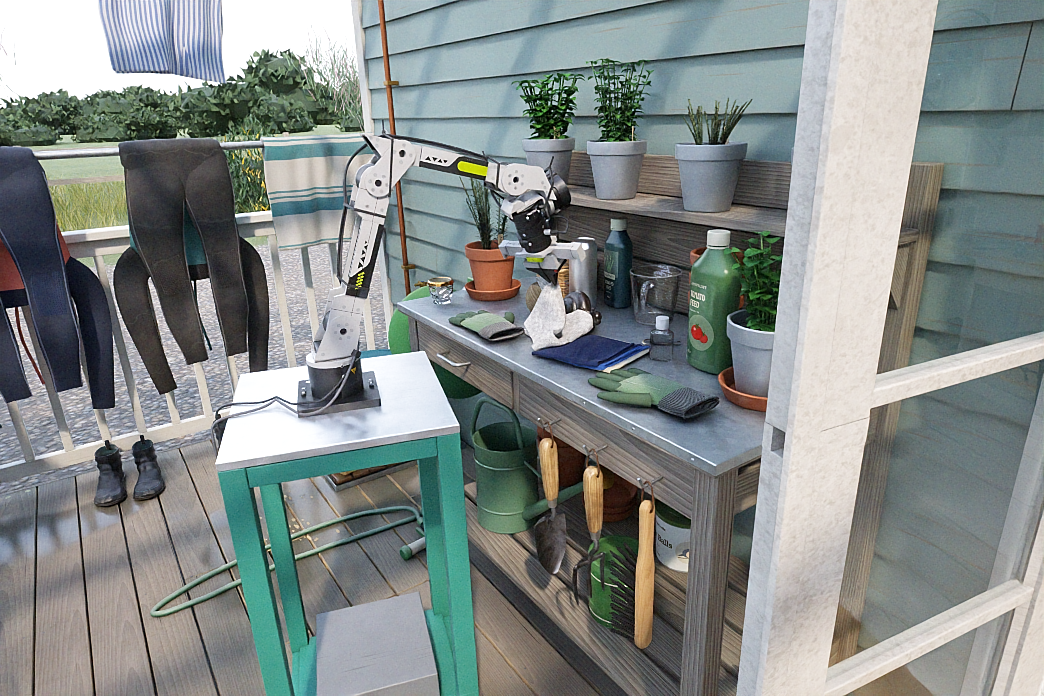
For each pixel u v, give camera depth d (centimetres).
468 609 122.9
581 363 122.2
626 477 110.3
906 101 56.1
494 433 177.7
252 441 106.2
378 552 211.1
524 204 122.7
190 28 237.5
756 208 131.4
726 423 100.6
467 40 213.4
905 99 55.9
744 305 138.8
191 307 248.2
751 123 134.2
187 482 255.0
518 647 172.2
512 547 165.3
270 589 110.3
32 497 247.9
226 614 186.6
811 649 75.9
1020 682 104.8
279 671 115.0
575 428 119.6
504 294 167.8
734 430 98.4
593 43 165.7
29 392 224.0
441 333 151.9
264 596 109.5
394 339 228.1
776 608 68.6
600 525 115.2
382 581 197.9
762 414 103.2
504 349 134.4
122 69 229.5
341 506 236.4
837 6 49.8
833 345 61.6
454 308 163.3
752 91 131.8
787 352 62.5
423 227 268.9
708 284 114.2
